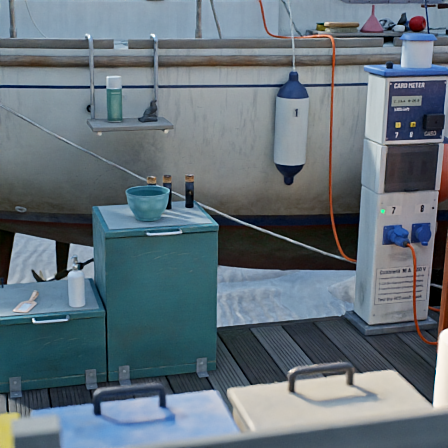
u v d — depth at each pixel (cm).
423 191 356.8
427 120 343.7
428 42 340.5
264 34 412.5
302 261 487.2
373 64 389.2
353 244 465.4
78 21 389.8
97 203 419.3
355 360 343.0
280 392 163.0
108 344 318.3
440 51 393.9
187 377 327.0
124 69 375.6
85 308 313.6
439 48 393.4
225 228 441.0
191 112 386.8
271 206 425.8
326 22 396.7
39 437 104.5
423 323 372.0
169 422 151.8
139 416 153.7
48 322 304.2
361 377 169.4
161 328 321.9
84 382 320.3
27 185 408.5
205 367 331.0
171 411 155.6
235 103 387.2
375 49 387.8
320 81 388.0
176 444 115.0
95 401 153.1
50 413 154.5
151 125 358.0
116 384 320.9
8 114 380.4
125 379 323.8
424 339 352.9
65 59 369.8
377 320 368.6
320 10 420.8
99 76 375.4
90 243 474.2
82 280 312.6
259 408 157.0
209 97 384.6
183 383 322.2
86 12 389.5
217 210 426.7
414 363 340.9
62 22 388.4
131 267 311.8
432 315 388.8
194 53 377.1
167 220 318.0
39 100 377.7
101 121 365.5
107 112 362.9
